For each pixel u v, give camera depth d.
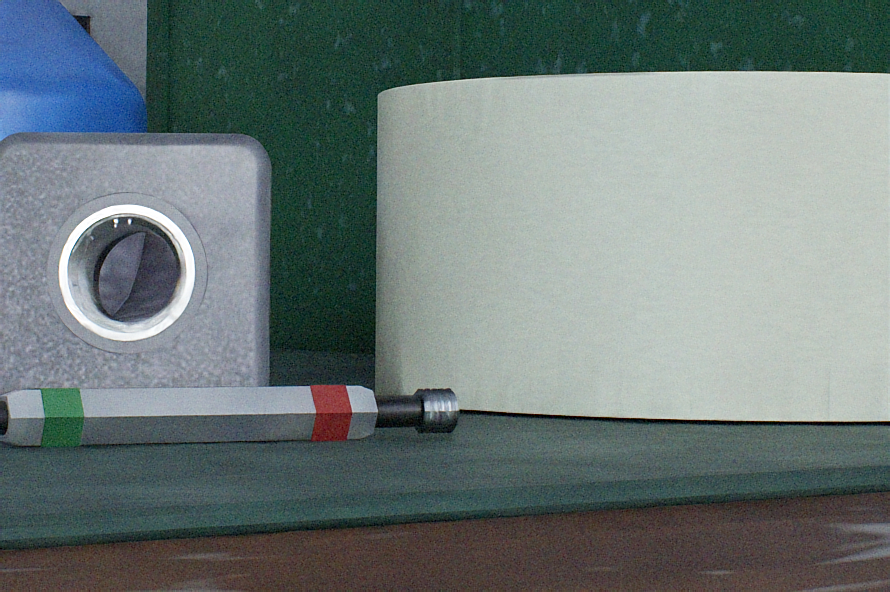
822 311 0.360
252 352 0.353
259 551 0.238
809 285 0.360
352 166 0.622
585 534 0.260
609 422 0.363
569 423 0.360
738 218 0.360
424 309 0.389
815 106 0.361
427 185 0.389
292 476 0.268
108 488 0.252
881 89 0.362
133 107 0.575
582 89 0.368
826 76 0.361
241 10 0.665
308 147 0.638
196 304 0.354
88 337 0.354
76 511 0.229
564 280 0.368
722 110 0.361
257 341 0.354
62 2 0.910
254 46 0.660
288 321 0.643
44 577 0.224
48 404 0.305
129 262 0.454
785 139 0.360
